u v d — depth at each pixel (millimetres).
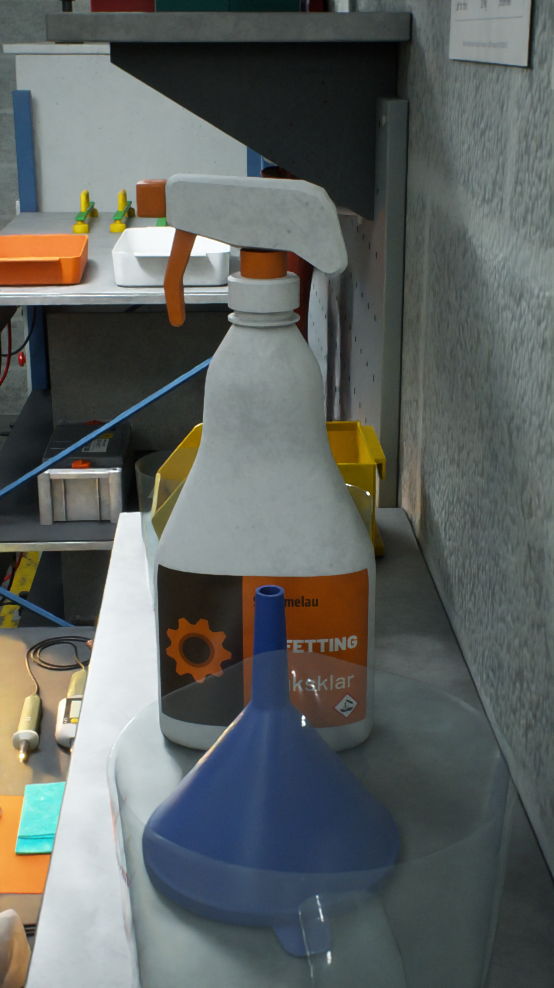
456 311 793
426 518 922
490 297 693
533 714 611
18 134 3166
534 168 593
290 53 1026
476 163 725
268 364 617
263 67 1029
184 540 647
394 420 1048
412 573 902
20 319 6684
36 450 2867
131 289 2245
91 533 2388
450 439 820
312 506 638
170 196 605
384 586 881
